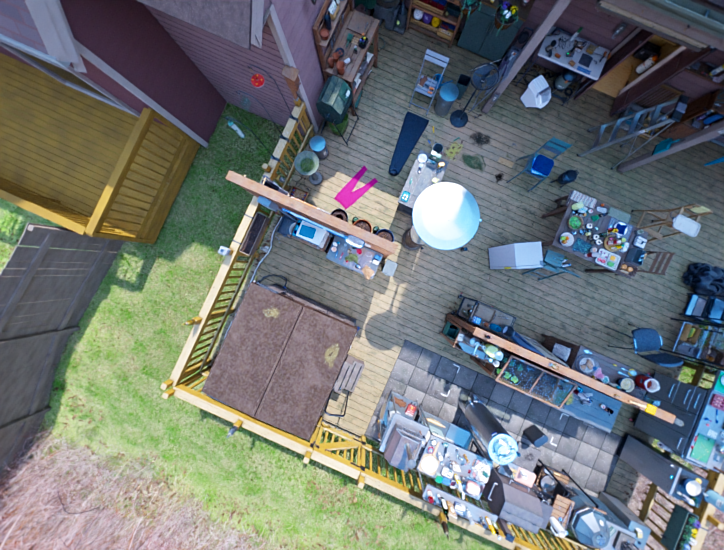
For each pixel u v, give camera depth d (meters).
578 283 4.686
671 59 3.889
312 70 3.730
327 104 3.812
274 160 3.841
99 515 5.501
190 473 5.312
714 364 3.897
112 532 5.478
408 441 3.505
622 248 3.921
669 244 4.709
